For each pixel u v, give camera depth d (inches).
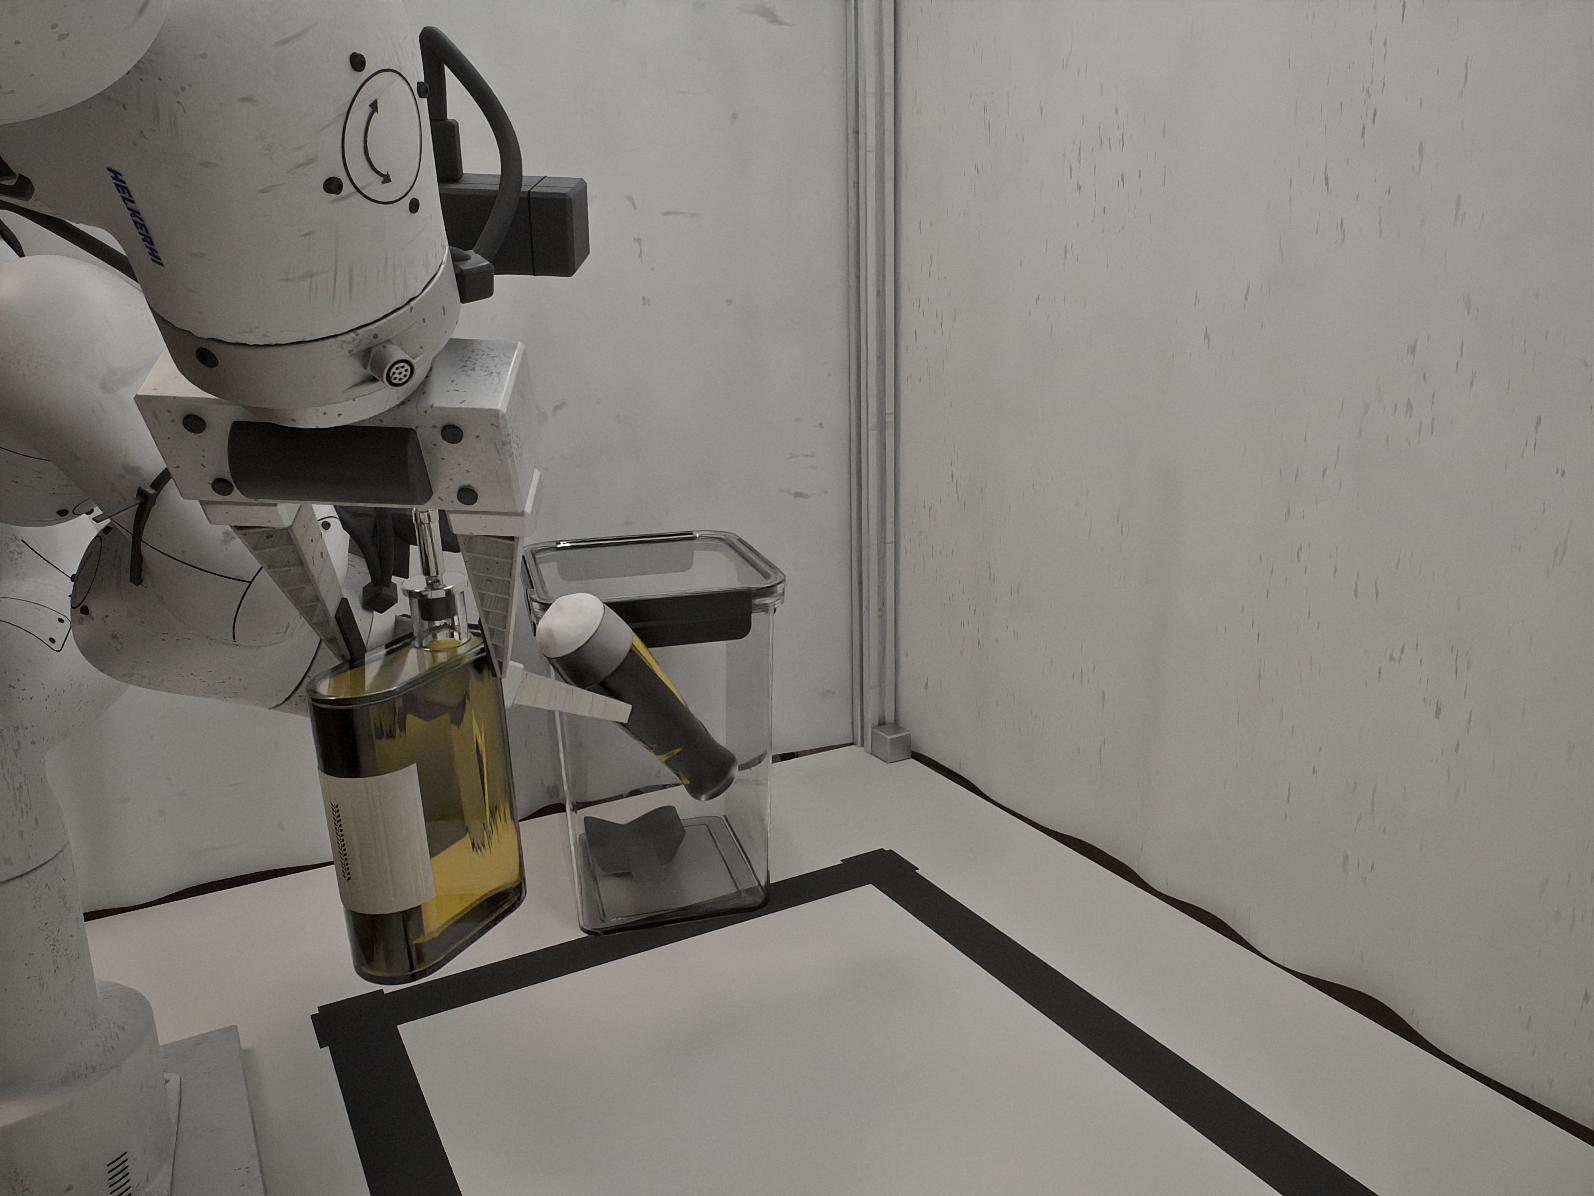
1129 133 32.13
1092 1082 26.46
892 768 43.82
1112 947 31.79
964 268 38.88
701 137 38.71
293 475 13.47
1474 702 25.60
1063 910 33.71
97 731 33.65
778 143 40.28
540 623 25.21
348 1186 23.81
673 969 31.17
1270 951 31.07
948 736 43.47
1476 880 26.01
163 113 9.90
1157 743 33.98
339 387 12.19
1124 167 32.46
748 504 42.53
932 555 42.77
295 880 36.31
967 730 42.29
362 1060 27.70
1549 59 22.63
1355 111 25.99
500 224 14.06
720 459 41.35
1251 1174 23.65
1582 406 22.94
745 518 42.55
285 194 10.52
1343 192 26.48
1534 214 23.23
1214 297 30.28
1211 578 31.73
